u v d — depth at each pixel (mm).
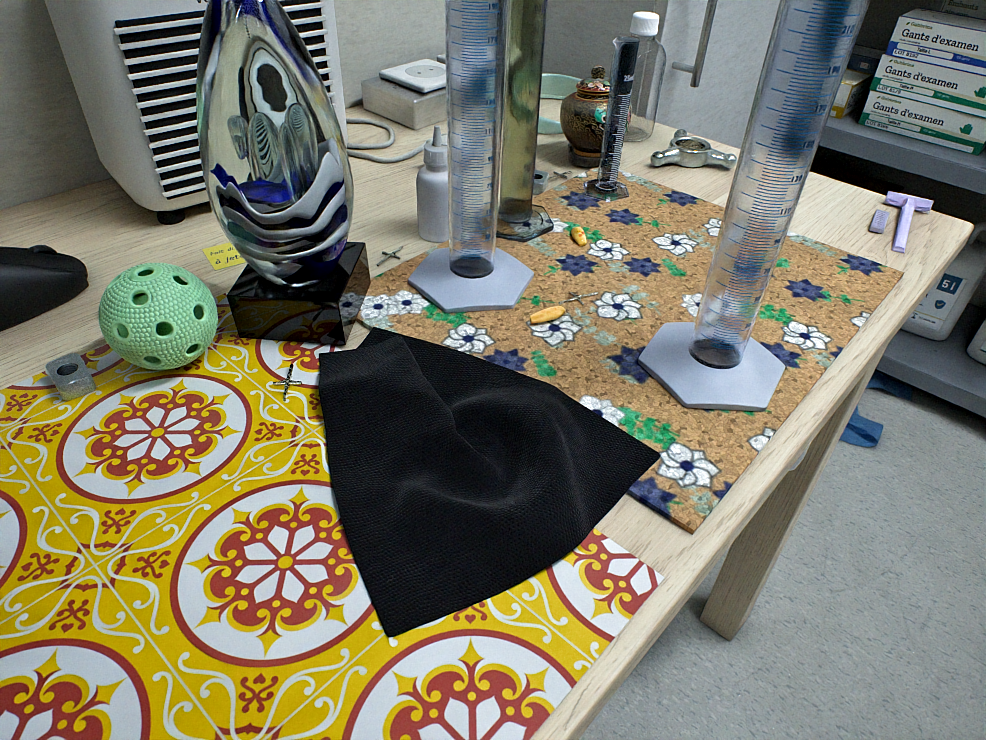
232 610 337
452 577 352
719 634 1145
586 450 420
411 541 368
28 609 333
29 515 376
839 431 835
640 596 350
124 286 429
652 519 390
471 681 314
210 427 432
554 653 325
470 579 352
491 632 333
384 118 854
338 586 349
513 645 328
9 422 429
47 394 450
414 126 824
